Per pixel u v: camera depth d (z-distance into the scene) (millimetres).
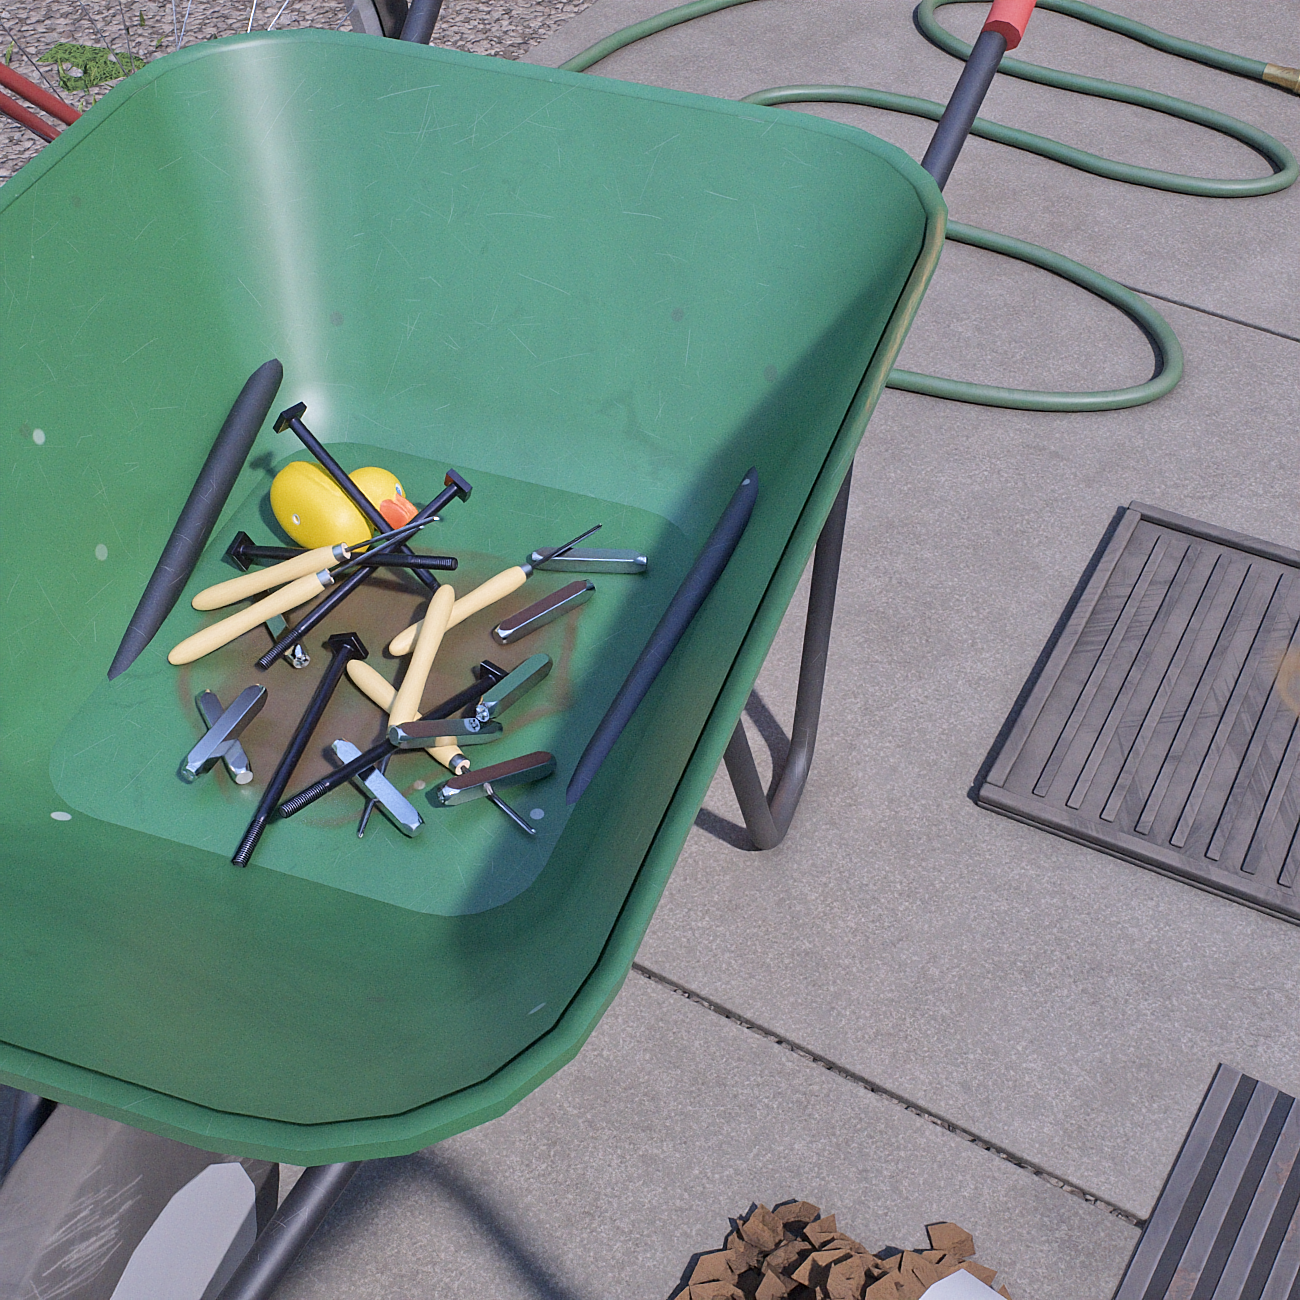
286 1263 1115
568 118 1386
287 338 1459
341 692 1272
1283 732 1700
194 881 1126
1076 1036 1477
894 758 1683
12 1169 1011
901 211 1291
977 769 1674
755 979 1512
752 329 1377
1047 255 2226
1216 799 1643
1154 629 1789
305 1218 1118
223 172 1421
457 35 2656
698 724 951
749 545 1233
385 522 1319
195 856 1162
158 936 1002
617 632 1316
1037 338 2140
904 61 2598
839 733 1704
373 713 1255
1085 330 2151
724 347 1387
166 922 1032
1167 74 2576
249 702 1228
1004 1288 1313
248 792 1208
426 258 1439
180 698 1266
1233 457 1990
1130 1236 1358
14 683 1233
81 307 1306
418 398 1461
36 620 1253
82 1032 827
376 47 1419
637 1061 1457
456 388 1453
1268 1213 1370
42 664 1252
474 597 1306
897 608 1821
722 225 1371
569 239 1405
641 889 853
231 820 1191
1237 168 2404
